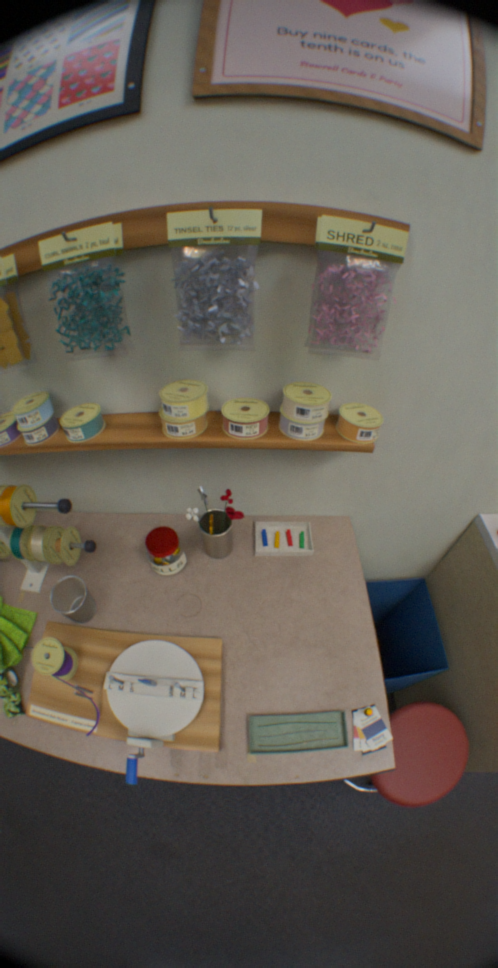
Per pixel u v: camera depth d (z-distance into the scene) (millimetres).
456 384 506
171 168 245
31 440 465
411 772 569
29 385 472
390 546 919
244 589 642
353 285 319
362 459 651
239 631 580
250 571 672
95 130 171
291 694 501
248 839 785
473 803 804
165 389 467
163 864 655
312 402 455
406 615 1154
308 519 777
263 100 171
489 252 312
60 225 276
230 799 911
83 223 272
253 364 488
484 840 637
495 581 714
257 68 122
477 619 771
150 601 608
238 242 287
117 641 522
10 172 175
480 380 495
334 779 394
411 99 139
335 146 226
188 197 282
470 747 649
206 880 623
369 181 262
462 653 814
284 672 529
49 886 396
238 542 721
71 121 141
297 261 362
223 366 488
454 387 511
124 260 340
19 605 558
